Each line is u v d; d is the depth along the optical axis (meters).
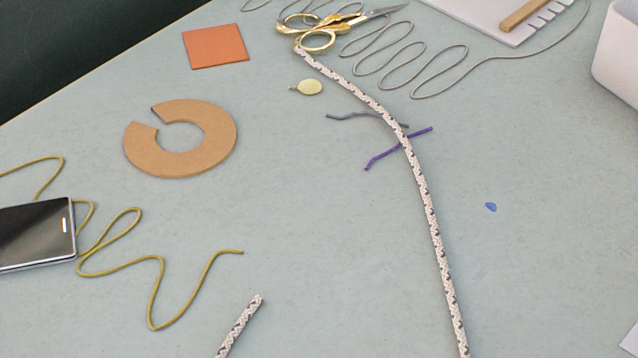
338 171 0.599
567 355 0.499
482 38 0.700
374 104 0.634
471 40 0.699
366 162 0.605
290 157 0.608
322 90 0.656
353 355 0.500
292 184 0.590
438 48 0.691
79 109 0.641
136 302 0.524
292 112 0.639
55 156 0.605
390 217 0.571
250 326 0.513
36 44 0.716
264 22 0.713
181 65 0.675
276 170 0.599
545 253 0.551
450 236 0.560
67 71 0.750
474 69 0.674
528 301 0.526
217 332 0.510
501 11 0.721
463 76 0.667
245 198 0.582
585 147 0.616
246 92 0.654
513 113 0.640
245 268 0.542
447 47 0.689
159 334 0.508
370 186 0.589
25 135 0.622
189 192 0.585
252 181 0.592
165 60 0.680
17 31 0.697
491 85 0.661
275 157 0.608
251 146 0.615
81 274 0.535
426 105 0.645
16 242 0.547
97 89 0.656
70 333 0.508
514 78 0.667
